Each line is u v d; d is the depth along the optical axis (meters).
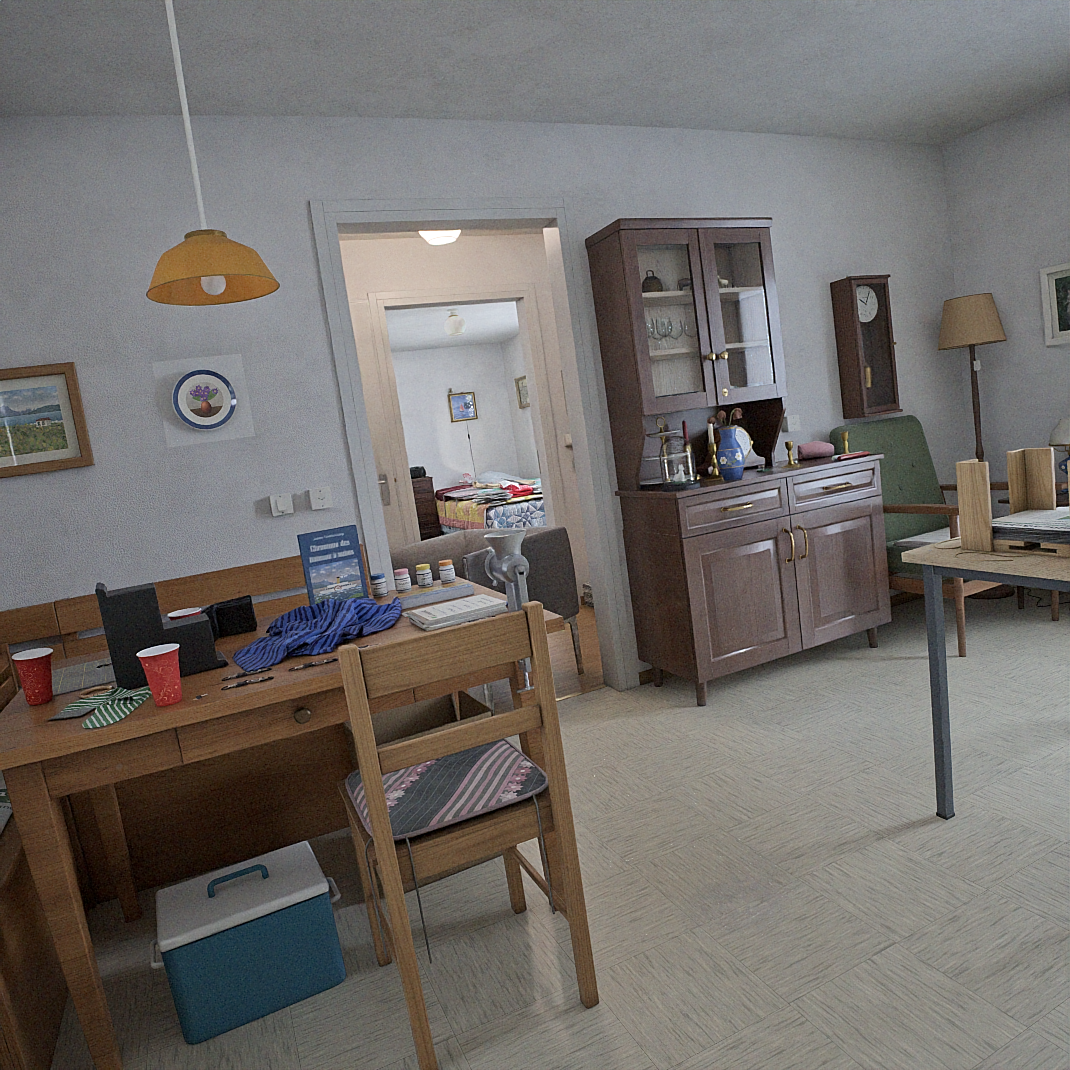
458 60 2.434
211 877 1.743
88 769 1.418
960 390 4.132
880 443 3.686
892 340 3.703
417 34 2.237
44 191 2.359
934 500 3.753
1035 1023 1.301
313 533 2.113
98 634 2.507
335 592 2.149
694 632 2.933
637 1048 1.400
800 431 3.677
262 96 2.472
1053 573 1.578
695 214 3.360
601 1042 1.427
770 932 1.667
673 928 1.732
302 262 2.701
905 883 1.759
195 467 2.601
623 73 2.692
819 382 3.709
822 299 3.687
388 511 4.329
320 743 2.388
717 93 2.972
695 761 2.567
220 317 2.602
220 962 1.562
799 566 3.129
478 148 2.937
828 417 3.746
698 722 2.888
